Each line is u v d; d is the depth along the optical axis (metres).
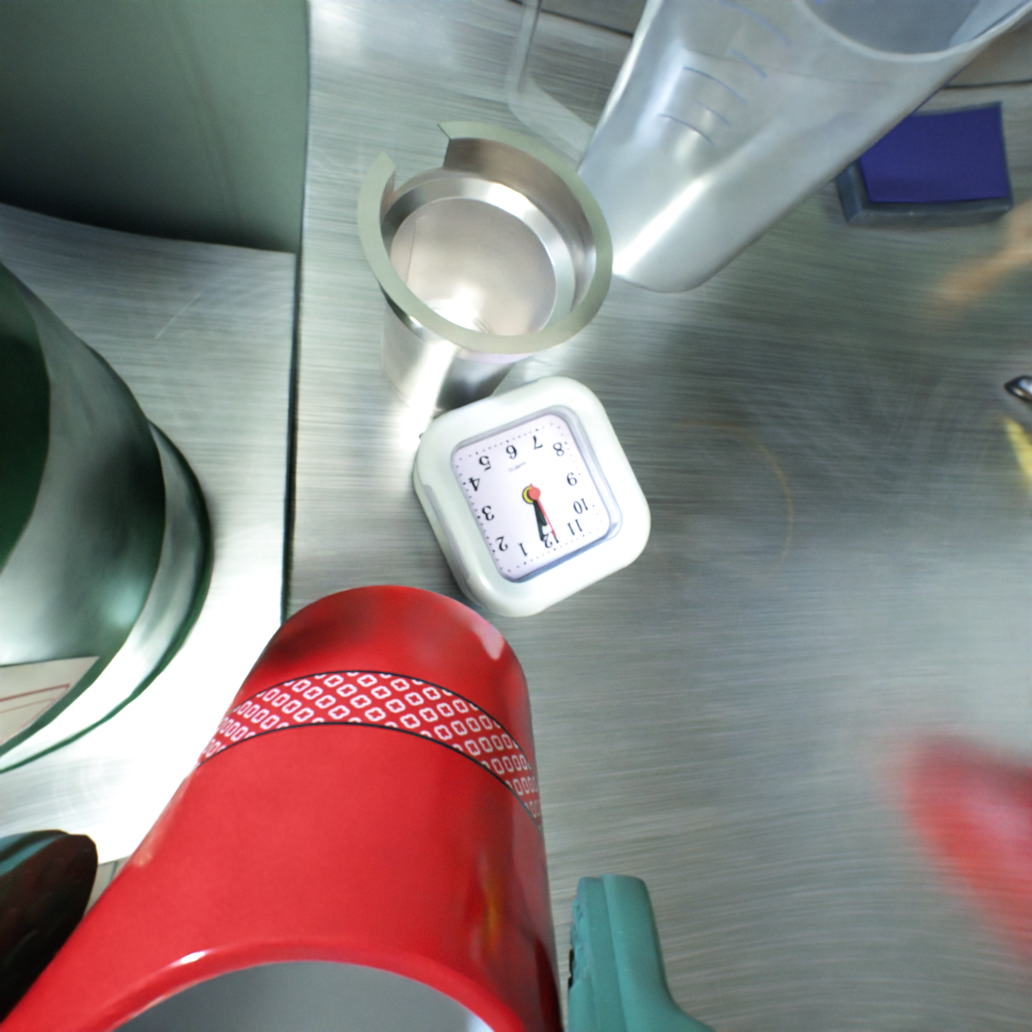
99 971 0.076
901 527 0.325
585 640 0.259
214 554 0.481
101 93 0.423
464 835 0.095
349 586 0.236
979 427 0.360
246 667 0.469
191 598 0.440
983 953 0.278
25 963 0.100
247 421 0.512
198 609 0.457
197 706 0.453
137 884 0.086
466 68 0.311
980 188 0.382
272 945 0.072
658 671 0.265
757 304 0.331
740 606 0.285
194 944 0.073
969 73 0.408
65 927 0.103
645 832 0.248
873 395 0.341
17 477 0.189
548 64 0.328
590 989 0.073
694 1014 0.238
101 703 0.372
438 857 0.088
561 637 0.256
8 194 0.514
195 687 0.456
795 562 0.299
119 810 0.427
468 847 0.093
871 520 0.320
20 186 0.504
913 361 0.357
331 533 0.239
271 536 0.496
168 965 0.073
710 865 0.252
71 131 0.452
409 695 0.118
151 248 0.521
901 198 0.364
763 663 0.281
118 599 0.295
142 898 0.083
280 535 0.498
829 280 0.352
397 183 0.284
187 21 0.377
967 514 0.341
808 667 0.288
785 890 0.259
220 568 0.480
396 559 0.244
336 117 0.283
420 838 0.090
